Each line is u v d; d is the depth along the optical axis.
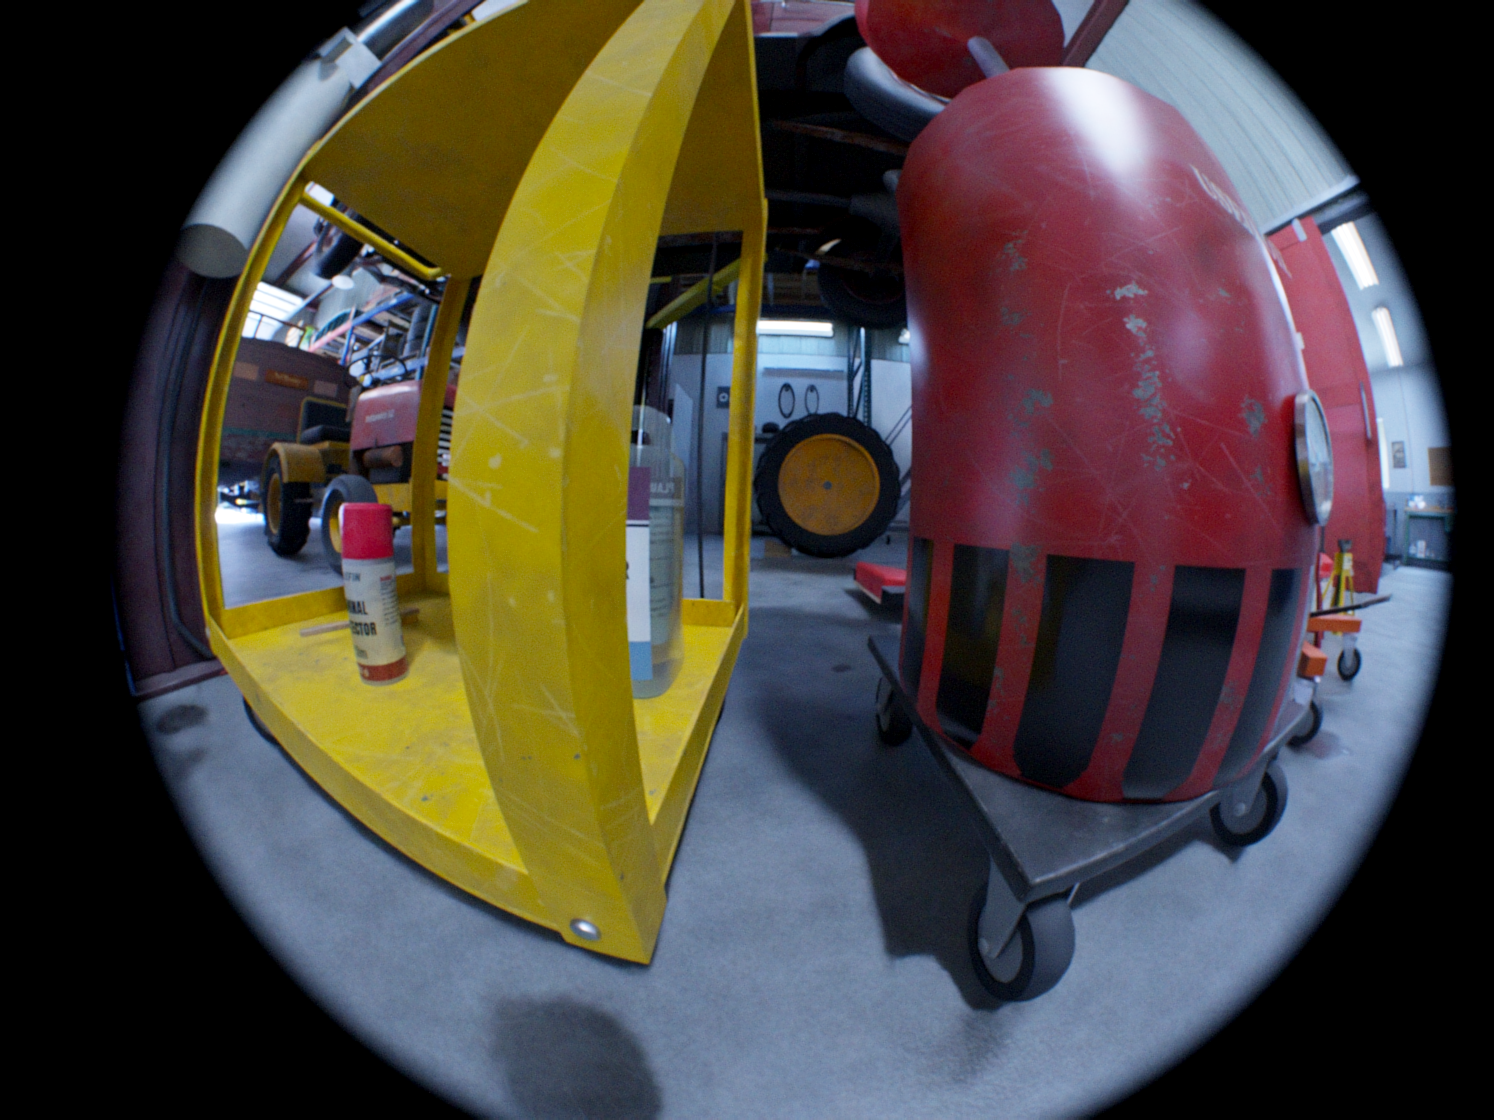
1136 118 0.083
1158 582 0.125
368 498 0.915
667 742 0.242
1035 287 0.163
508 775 0.074
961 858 0.241
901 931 0.173
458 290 0.509
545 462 0.071
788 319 4.383
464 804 0.132
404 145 0.157
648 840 0.107
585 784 0.074
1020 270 0.168
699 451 0.542
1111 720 0.135
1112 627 0.141
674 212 0.450
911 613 0.293
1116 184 0.110
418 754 0.154
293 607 0.236
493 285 0.069
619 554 0.102
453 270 0.464
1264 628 0.090
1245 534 0.098
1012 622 0.186
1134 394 0.131
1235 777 0.092
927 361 0.266
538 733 0.074
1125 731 0.128
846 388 4.659
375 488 1.153
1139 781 0.119
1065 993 0.074
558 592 0.072
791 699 0.584
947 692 0.227
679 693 0.321
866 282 2.150
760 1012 0.108
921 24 0.245
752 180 0.391
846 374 4.651
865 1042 0.081
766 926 0.185
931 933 0.166
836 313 2.237
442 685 0.248
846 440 2.389
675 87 0.078
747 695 0.592
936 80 0.381
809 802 0.340
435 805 0.121
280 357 1.251
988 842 0.139
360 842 0.123
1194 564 0.115
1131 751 0.125
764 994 0.123
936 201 0.219
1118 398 0.138
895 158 1.356
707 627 0.523
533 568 0.072
